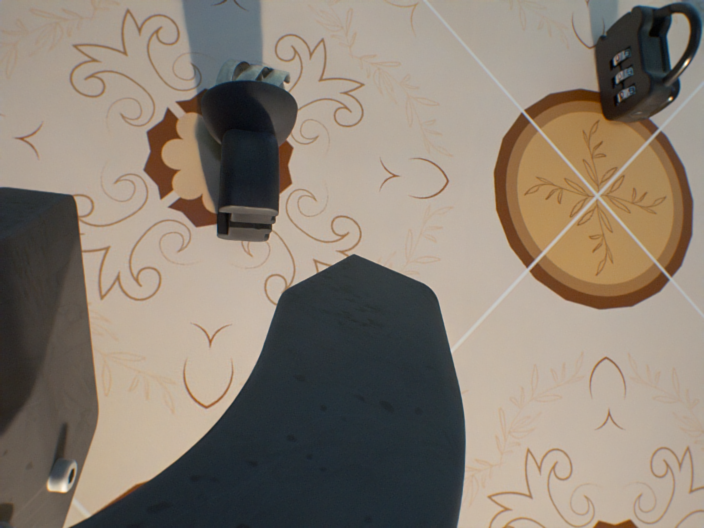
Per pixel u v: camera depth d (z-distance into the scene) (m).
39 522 0.114
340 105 0.252
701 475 0.264
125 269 0.221
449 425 0.064
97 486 0.207
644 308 0.271
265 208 0.195
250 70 0.217
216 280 0.228
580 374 0.258
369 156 0.251
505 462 0.244
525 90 0.275
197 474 0.051
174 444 0.215
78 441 0.127
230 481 0.051
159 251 0.225
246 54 0.246
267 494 0.051
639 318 0.270
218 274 0.228
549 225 0.267
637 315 0.270
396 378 0.070
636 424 0.261
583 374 0.259
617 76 0.270
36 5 0.229
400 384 0.069
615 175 0.279
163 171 0.230
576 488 0.249
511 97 0.273
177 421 0.216
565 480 0.249
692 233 0.285
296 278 0.235
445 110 0.264
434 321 0.088
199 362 0.222
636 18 0.260
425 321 0.086
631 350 0.266
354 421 0.061
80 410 0.126
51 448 0.111
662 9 0.253
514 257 0.260
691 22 0.238
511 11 0.280
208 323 0.225
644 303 0.272
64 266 0.107
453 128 0.263
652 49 0.259
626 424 0.260
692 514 0.260
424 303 0.092
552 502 0.246
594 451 0.254
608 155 0.280
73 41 0.230
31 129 0.221
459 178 0.260
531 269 0.261
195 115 0.236
